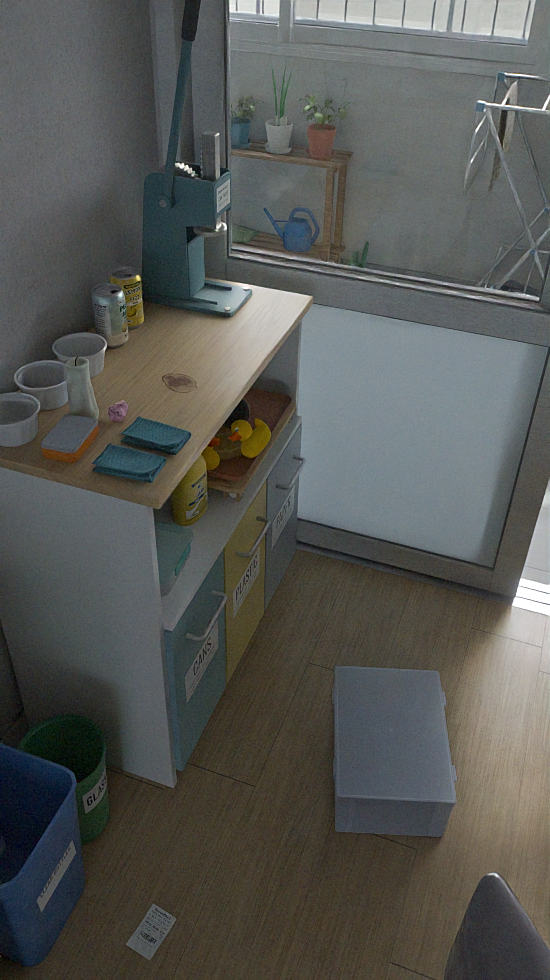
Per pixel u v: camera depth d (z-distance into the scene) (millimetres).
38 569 1597
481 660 2217
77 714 1864
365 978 1600
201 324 1839
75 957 1618
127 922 1672
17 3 1379
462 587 2425
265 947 1640
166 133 1906
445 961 1627
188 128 1934
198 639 1670
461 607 2366
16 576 1637
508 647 2254
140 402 1589
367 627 2299
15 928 1477
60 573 1580
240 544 1890
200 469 1751
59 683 1814
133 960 1617
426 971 1612
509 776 1948
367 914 1694
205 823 1840
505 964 964
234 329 1824
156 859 1774
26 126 1475
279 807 1874
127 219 1887
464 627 2307
